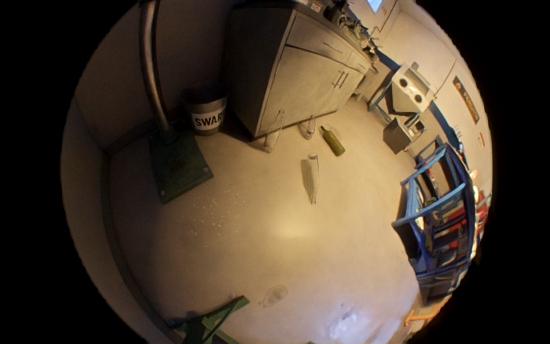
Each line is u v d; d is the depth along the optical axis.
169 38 0.299
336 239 0.660
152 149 0.563
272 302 0.409
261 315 0.355
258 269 0.491
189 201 0.558
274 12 0.258
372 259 0.628
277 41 0.342
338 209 0.769
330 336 0.278
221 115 0.717
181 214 0.513
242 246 0.530
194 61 0.542
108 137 0.356
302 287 0.479
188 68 0.554
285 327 0.325
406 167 1.535
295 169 0.835
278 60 0.409
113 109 0.300
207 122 0.672
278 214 0.659
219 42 0.532
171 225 0.467
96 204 0.190
